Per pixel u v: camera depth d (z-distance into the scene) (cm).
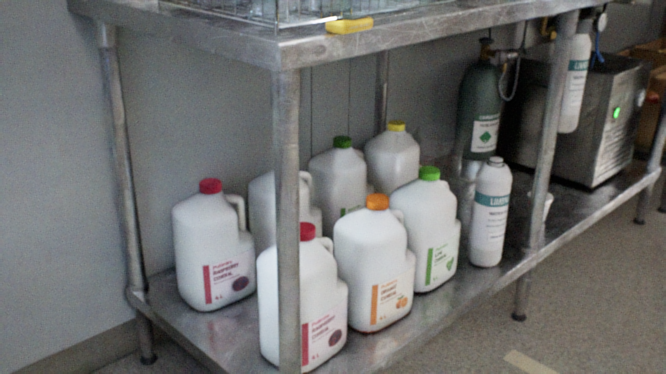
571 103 170.1
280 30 88.6
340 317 126.7
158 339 167.2
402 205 144.2
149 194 151.9
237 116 163.4
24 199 130.8
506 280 159.5
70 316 146.9
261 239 152.4
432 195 143.3
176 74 147.0
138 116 143.4
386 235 128.6
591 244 217.7
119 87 130.2
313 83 178.6
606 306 184.4
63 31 125.9
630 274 200.4
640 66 201.3
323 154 164.5
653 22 346.2
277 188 95.9
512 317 178.0
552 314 180.5
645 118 239.9
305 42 84.1
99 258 147.6
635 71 199.5
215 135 160.3
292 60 83.5
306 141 184.1
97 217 144.0
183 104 150.9
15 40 120.1
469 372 157.9
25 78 123.5
